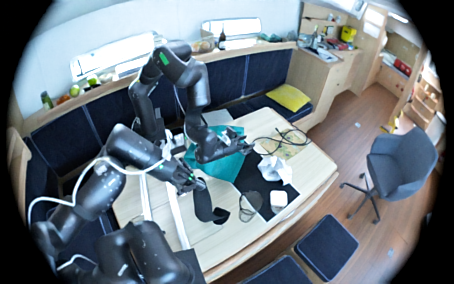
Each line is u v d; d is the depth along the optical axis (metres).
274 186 0.887
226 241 0.698
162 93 1.316
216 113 1.547
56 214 0.304
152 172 0.450
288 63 1.931
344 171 1.875
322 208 1.570
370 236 1.311
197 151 0.792
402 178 1.172
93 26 0.945
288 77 2.085
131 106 1.220
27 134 0.739
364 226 1.398
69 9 0.553
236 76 1.632
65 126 0.940
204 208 0.667
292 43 1.719
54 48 0.812
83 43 0.963
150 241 0.369
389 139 1.282
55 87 0.937
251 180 0.906
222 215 0.761
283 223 0.787
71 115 0.942
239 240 0.704
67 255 0.505
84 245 0.566
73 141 1.034
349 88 3.236
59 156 0.988
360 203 1.584
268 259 1.257
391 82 3.544
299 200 0.840
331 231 0.997
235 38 1.746
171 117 1.506
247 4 1.611
